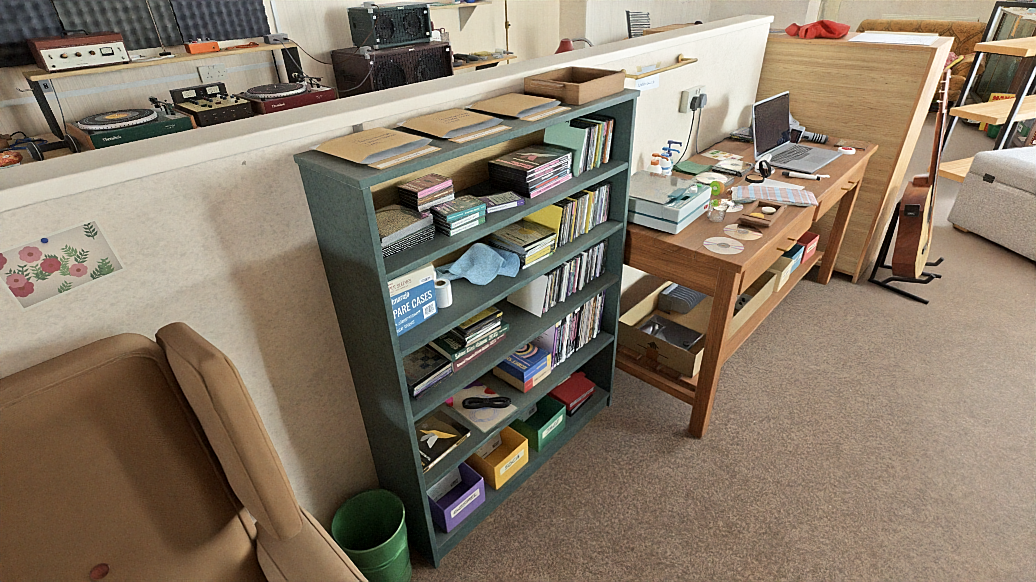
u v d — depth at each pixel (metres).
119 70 2.826
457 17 4.683
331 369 1.324
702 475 1.811
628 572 1.534
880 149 2.494
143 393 0.817
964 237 3.227
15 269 0.813
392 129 1.205
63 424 0.750
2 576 0.726
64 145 2.413
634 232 1.754
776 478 1.792
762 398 2.115
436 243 1.161
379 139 1.073
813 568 1.528
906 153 2.581
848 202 2.576
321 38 3.541
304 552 0.974
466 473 1.681
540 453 1.818
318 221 1.125
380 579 1.415
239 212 1.031
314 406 1.324
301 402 1.291
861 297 2.706
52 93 2.664
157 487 0.847
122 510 0.817
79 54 2.481
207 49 2.901
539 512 1.709
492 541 1.628
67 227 0.843
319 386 1.315
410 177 1.294
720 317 1.675
